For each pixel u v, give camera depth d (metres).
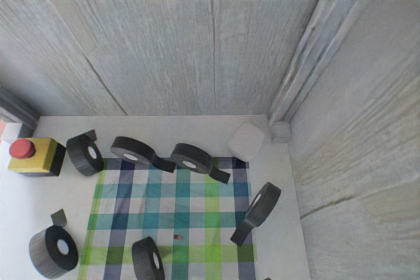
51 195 0.450
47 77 0.406
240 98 0.475
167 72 0.399
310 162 0.393
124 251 0.409
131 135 0.508
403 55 0.206
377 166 0.239
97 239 0.417
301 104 0.428
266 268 0.403
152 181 0.464
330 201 0.331
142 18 0.303
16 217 0.431
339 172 0.308
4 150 0.491
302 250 0.416
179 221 0.433
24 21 0.304
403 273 0.208
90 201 0.446
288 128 0.482
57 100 0.470
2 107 0.426
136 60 0.372
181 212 0.440
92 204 0.443
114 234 0.421
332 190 0.325
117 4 0.285
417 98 0.193
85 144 0.427
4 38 0.328
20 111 0.478
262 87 0.442
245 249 0.414
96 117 0.526
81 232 0.422
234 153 0.472
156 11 0.294
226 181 0.465
